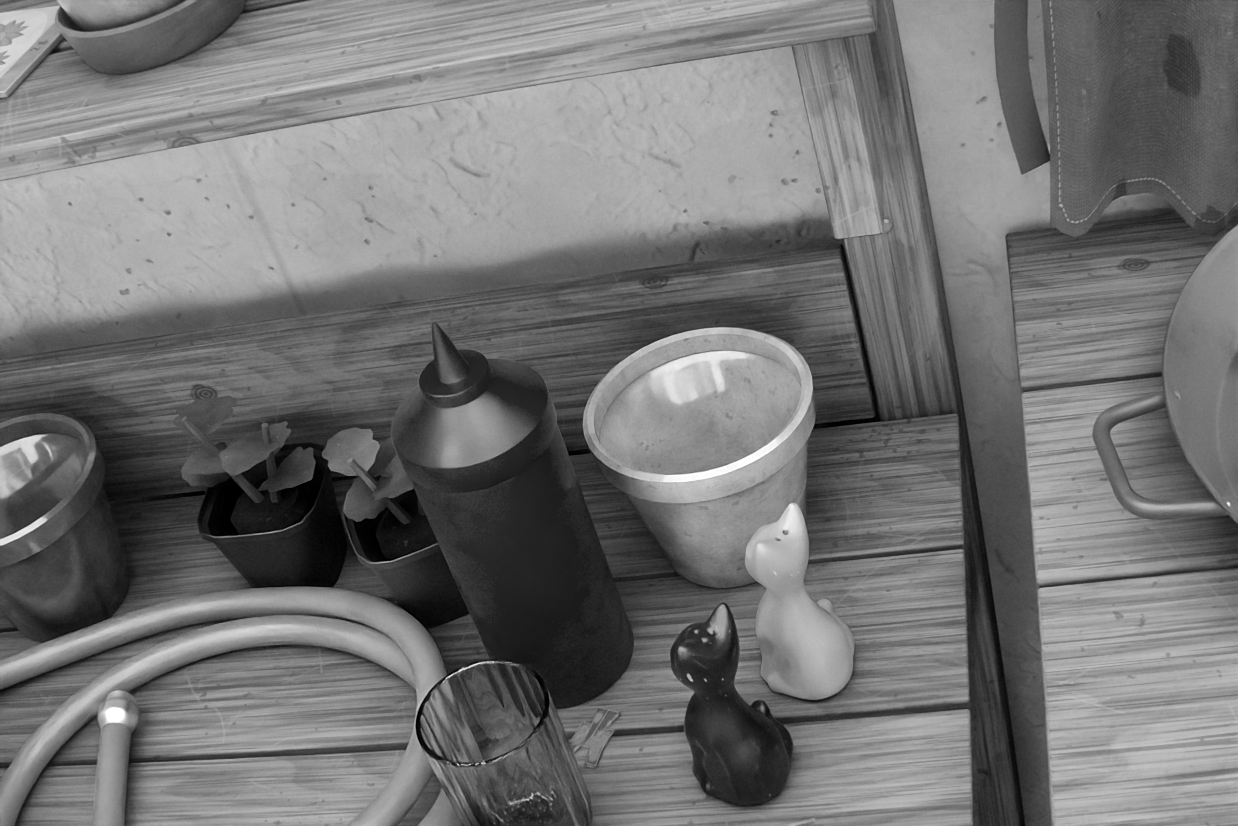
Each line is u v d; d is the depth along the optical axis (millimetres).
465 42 809
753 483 946
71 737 1063
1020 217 1051
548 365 1098
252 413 1154
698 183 1063
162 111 838
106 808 988
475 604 945
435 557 1016
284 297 1159
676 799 920
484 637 969
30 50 926
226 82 842
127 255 1150
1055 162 930
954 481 1038
